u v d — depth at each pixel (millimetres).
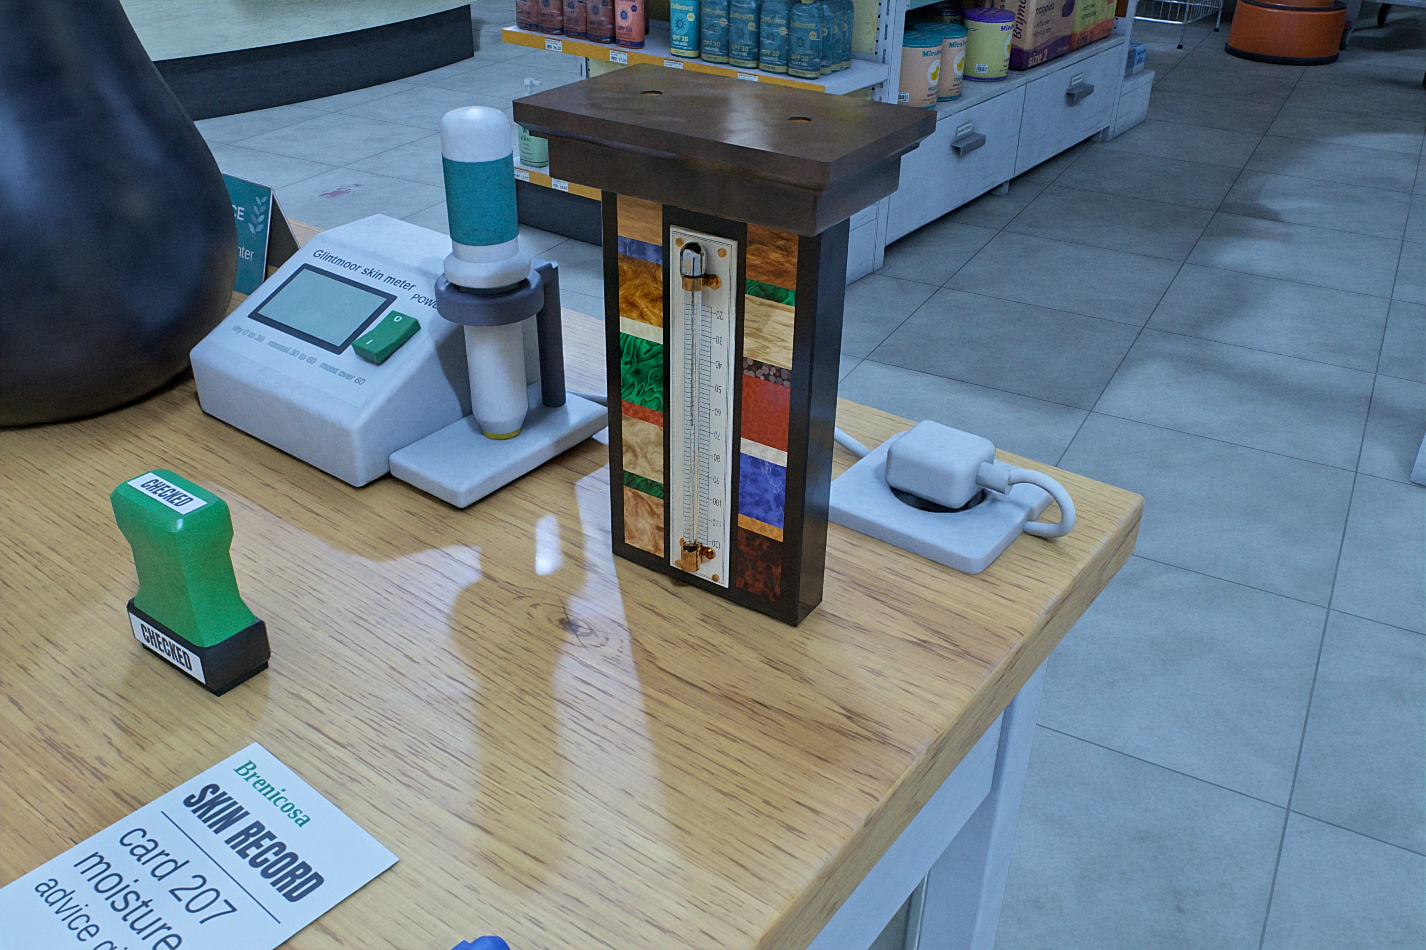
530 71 4666
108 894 374
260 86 4095
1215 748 1533
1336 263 3010
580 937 364
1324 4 4898
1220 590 1823
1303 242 3137
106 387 617
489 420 580
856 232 2794
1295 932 1294
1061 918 1306
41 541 539
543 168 3049
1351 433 2253
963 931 701
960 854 679
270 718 444
